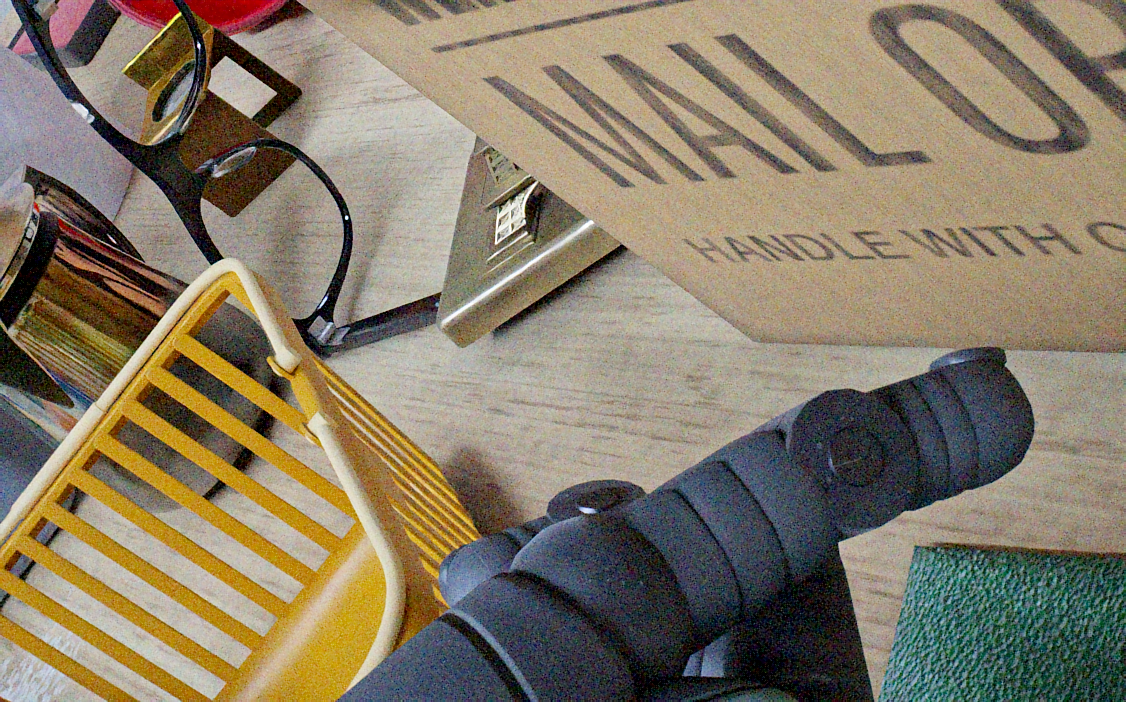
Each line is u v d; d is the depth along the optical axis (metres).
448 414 0.491
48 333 0.530
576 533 0.208
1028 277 0.317
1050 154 0.277
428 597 0.312
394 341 0.538
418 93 0.627
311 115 0.689
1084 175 0.278
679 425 0.414
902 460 0.220
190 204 0.540
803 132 0.309
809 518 0.214
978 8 0.252
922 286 0.340
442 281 0.537
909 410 0.224
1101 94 0.256
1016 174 0.287
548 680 0.193
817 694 0.203
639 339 0.445
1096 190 0.280
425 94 0.370
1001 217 0.302
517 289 0.475
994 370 0.230
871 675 0.329
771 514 0.213
